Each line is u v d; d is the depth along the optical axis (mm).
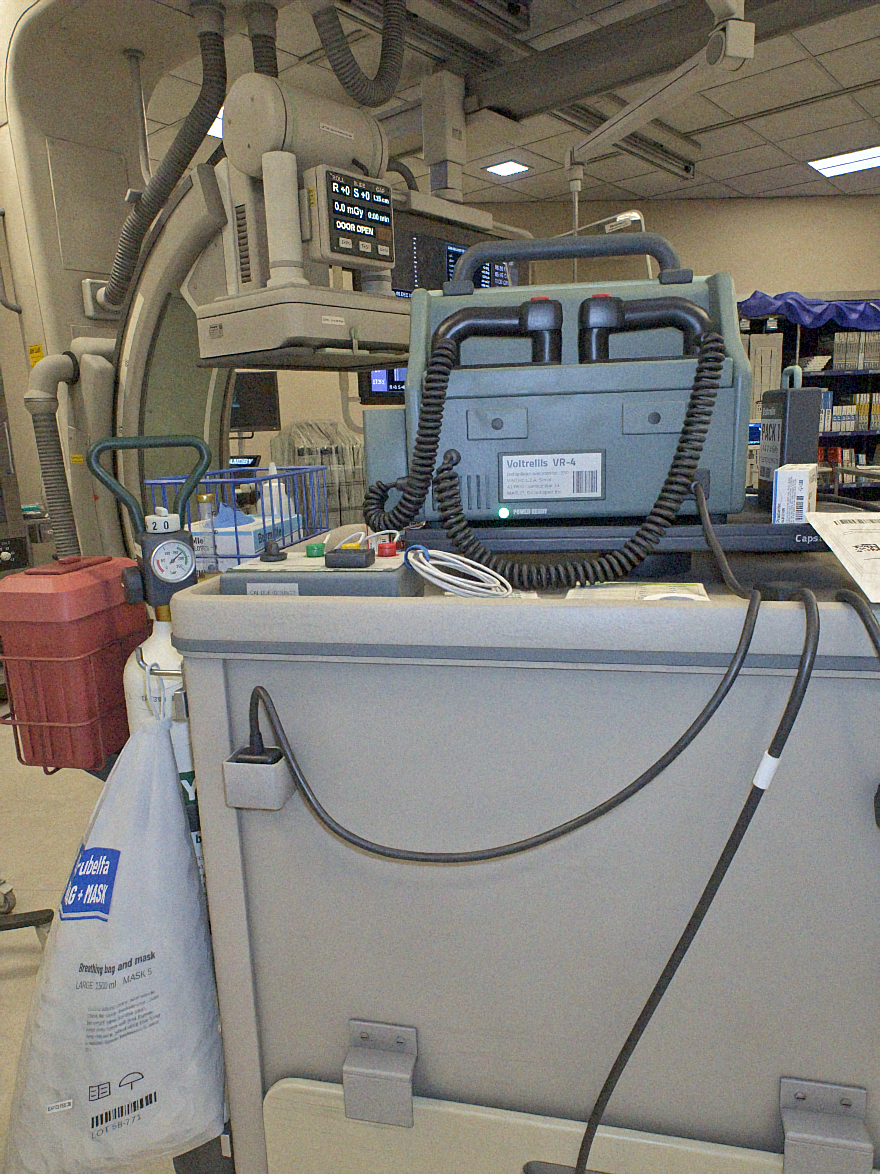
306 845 710
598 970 675
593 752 635
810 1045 648
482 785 662
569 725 635
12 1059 1683
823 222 6786
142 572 823
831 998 636
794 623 564
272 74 2496
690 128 5021
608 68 3382
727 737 610
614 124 2906
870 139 5377
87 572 846
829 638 561
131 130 2993
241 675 688
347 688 670
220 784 708
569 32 3714
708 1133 684
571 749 639
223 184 2234
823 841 611
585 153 3117
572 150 3193
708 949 650
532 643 608
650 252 866
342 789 691
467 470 794
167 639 834
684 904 646
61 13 2452
